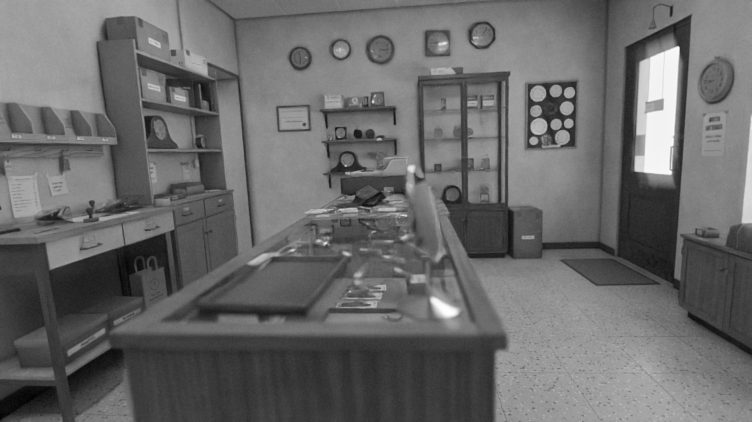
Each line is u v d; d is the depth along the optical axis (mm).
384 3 4080
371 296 673
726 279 2169
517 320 2642
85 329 1850
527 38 4141
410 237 1147
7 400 1829
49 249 1605
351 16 4256
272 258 928
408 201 547
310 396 587
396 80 4317
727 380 1871
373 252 986
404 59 4277
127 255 2624
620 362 2075
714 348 2169
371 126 4413
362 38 4281
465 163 4011
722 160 2581
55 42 2145
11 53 1901
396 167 2410
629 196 3790
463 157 3977
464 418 571
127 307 2173
